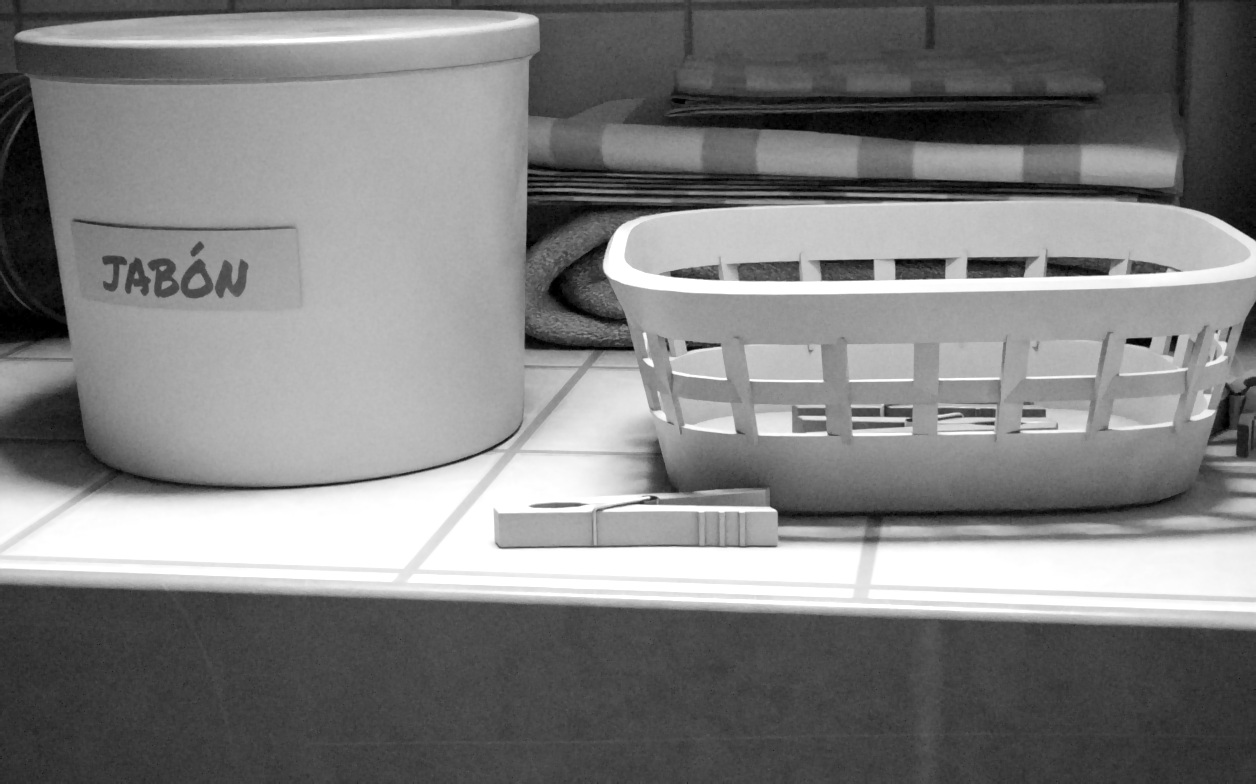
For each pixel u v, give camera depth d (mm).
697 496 509
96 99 537
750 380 505
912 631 451
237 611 479
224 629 480
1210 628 439
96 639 487
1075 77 697
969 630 449
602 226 712
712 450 516
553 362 705
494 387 588
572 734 471
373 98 534
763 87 699
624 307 519
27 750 498
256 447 554
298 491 555
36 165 804
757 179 722
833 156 689
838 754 461
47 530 525
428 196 551
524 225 601
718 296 491
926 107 698
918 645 451
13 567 496
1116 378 500
